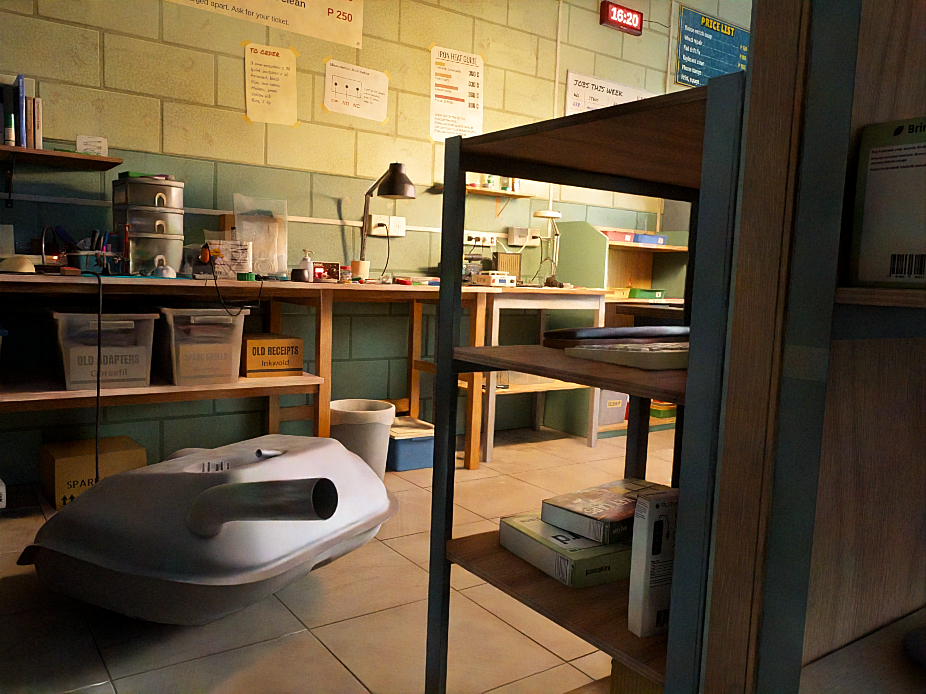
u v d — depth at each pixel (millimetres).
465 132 3505
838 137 540
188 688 1399
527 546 954
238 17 2848
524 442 3587
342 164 3168
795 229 569
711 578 642
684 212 4228
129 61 2654
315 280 2576
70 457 2360
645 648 747
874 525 707
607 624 796
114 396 2236
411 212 3387
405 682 1448
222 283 2302
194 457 1731
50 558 1542
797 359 570
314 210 3117
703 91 643
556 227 3688
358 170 3213
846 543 679
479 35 3498
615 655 746
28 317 2560
